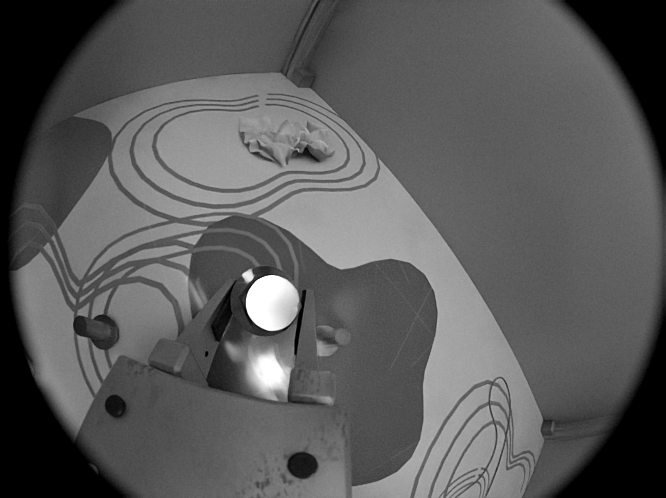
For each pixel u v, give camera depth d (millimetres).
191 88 299
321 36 365
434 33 242
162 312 167
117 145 197
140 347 143
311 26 328
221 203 244
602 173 166
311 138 346
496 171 294
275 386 187
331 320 245
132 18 121
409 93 329
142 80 233
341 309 257
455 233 392
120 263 161
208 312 83
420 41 264
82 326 87
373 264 307
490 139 278
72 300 116
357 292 276
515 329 365
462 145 314
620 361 176
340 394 210
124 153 200
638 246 140
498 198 309
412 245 362
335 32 344
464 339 327
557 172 222
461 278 391
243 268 226
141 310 157
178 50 236
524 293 330
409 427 220
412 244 363
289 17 308
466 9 185
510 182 284
